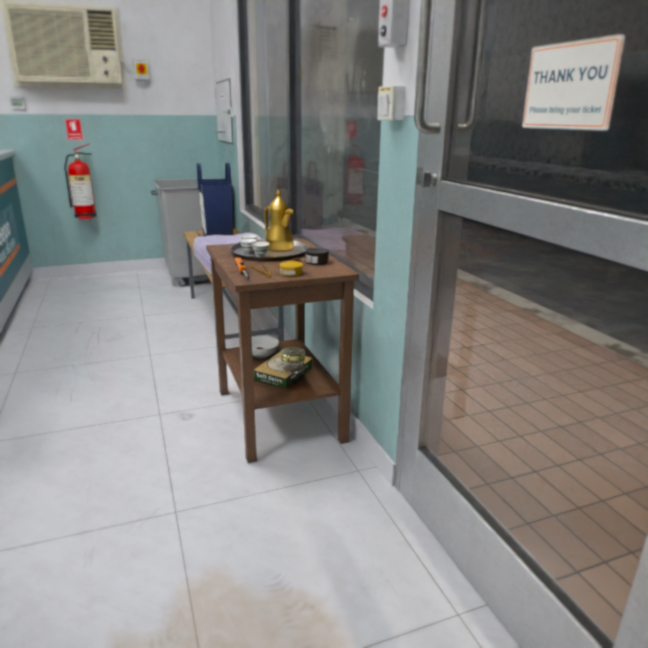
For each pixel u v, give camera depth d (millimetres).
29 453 1913
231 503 1682
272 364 2029
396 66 1437
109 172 3891
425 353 1476
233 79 3313
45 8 3305
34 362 2618
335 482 1785
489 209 1143
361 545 1522
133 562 1451
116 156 3871
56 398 2288
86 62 3515
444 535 1492
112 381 2442
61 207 3858
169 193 3490
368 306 1796
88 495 1706
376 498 1712
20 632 1246
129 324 3110
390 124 1506
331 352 2198
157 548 1500
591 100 885
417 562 1465
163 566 1440
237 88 3310
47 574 1407
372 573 1428
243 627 1270
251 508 1661
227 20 3282
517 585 1203
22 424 2092
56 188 3804
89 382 2430
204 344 2851
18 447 1946
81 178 3690
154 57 3741
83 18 3393
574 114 921
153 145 3934
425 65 1211
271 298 1702
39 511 1633
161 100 3850
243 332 1697
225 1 3274
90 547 1500
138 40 3671
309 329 2443
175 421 2129
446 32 1210
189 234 3395
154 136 3915
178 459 1894
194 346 2825
